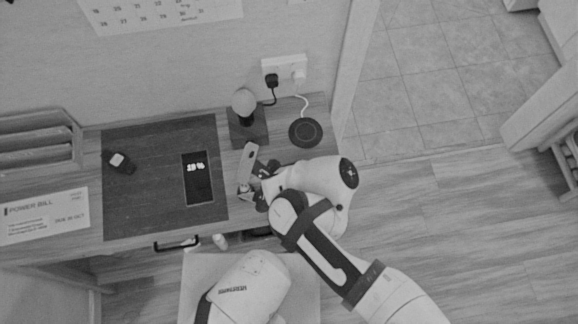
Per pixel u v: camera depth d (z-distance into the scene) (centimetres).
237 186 111.4
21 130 109.8
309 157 114.8
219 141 116.1
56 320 141.1
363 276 70.6
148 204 109.0
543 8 220.9
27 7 77.5
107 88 103.9
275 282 70.5
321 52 106.3
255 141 112.0
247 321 67.9
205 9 85.2
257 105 112.5
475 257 185.8
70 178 111.4
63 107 107.8
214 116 118.8
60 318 143.8
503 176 200.2
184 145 115.3
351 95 126.6
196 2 83.1
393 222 191.0
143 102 112.2
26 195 109.5
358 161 201.5
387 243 187.4
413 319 66.8
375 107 212.8
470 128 209.4
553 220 192.6
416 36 229.7
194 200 108.5
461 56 225.3
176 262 162.2
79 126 117.3
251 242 165.5
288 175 91.8
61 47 88.4
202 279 106.9
